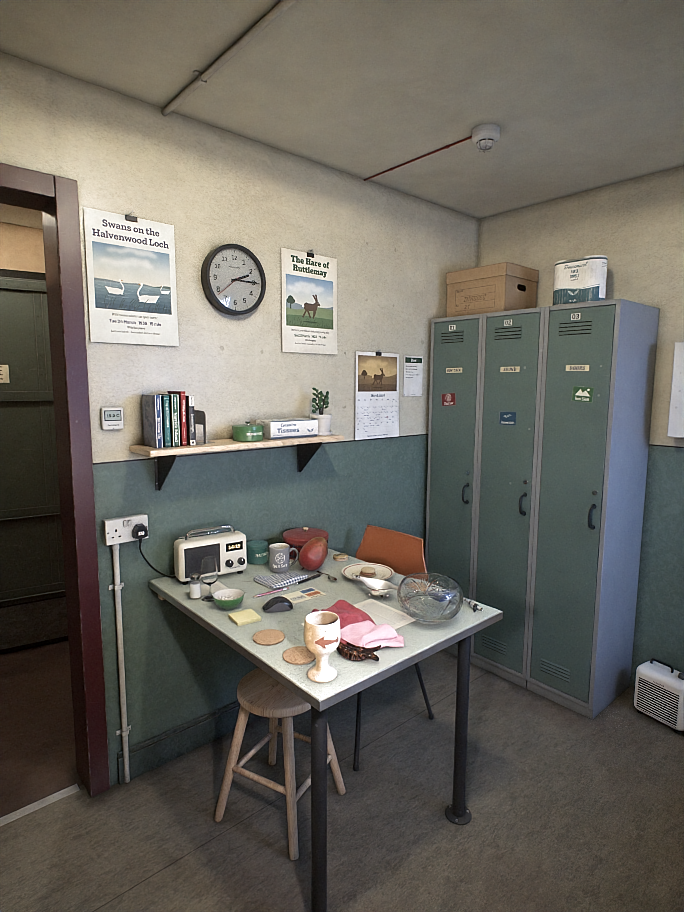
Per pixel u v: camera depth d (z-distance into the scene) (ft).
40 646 9.806
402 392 9.114
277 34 4.744
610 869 5.356
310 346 7.701
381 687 8.541
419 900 5.023
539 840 5.692
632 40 4.801
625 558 7.957
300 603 5.808
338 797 6.267
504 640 8.719
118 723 6.407
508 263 8.408
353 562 7.149
